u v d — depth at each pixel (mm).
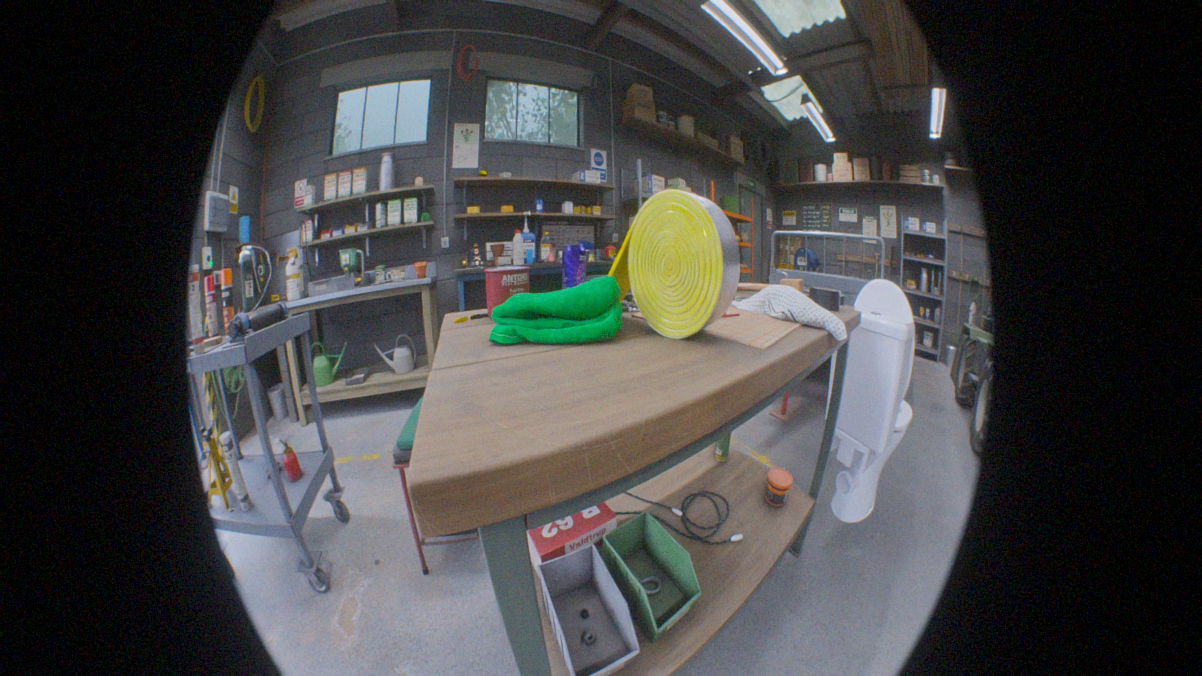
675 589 600
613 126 3183
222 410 796
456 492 145
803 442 1479
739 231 4596
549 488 174
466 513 149
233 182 873
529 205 2872
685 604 511
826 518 910
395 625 600
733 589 567
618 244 3444
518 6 2384
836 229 3976
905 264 2692
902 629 293
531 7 2452
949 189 1576
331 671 341
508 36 2418
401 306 2390
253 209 1256
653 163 3529
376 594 672
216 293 797
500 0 2262
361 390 1795
